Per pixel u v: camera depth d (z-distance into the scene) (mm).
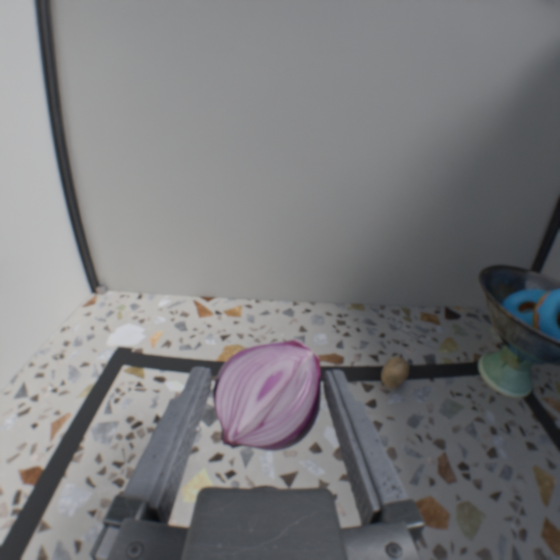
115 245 544
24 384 346
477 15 310
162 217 514
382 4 319
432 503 249
